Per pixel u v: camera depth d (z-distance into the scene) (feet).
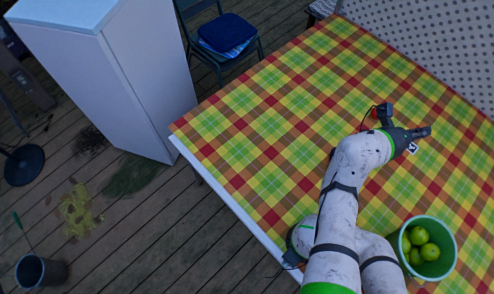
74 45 3.335
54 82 8.015
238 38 5.891
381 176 3.683
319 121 4.108
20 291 5.243
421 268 2.996
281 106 4.243
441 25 3.918
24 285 4.533
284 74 4.550
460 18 3.609
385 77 4.523
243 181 3.666
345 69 4.601
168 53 4.835
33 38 3.484
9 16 3.171
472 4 3.330
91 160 6.752
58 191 6.360
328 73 4.558
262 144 3.930
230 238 5.859
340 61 4.690
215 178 3.689
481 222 3.336
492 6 3.091
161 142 5.636
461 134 3.991
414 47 4.540
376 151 2.115
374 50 4.829
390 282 1.997
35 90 6.770
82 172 6.597
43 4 3.234
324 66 4.633
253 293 5.345
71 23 3.001
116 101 4.426
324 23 5.170
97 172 6.597
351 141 2.102
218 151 3.882
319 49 4.827
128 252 5.717
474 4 3.305
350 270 1.685
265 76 4.532
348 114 4.165
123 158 6.772
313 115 4.160
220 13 6.724
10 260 5.548
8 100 7.044
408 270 2.580
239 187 3.627
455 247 2.630
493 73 3.676
